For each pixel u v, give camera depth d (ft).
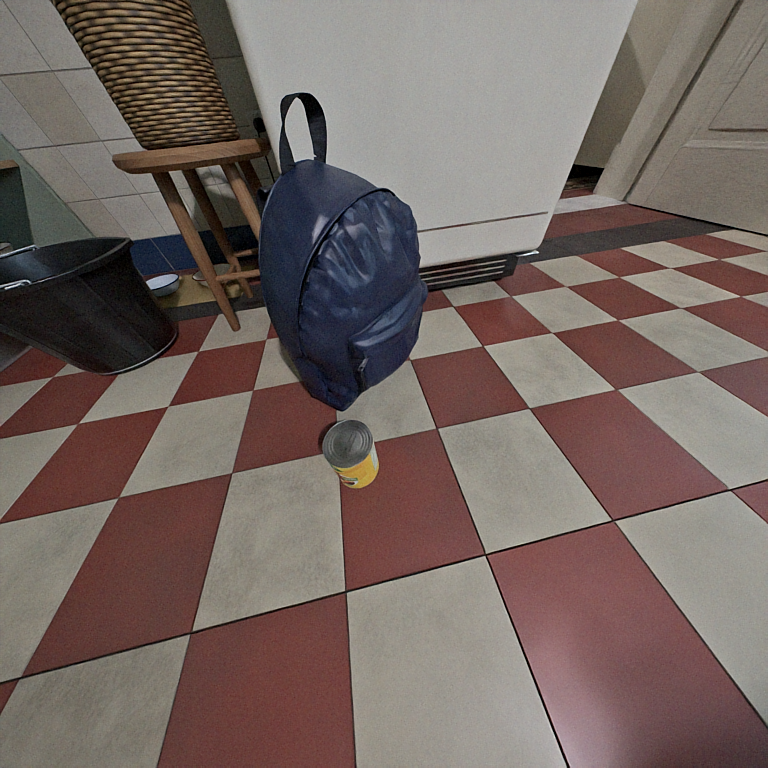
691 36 3.287
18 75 2.240
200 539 1.179
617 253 2.975
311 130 1.041
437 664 0.855
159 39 1.228
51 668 0.922
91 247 2.052
